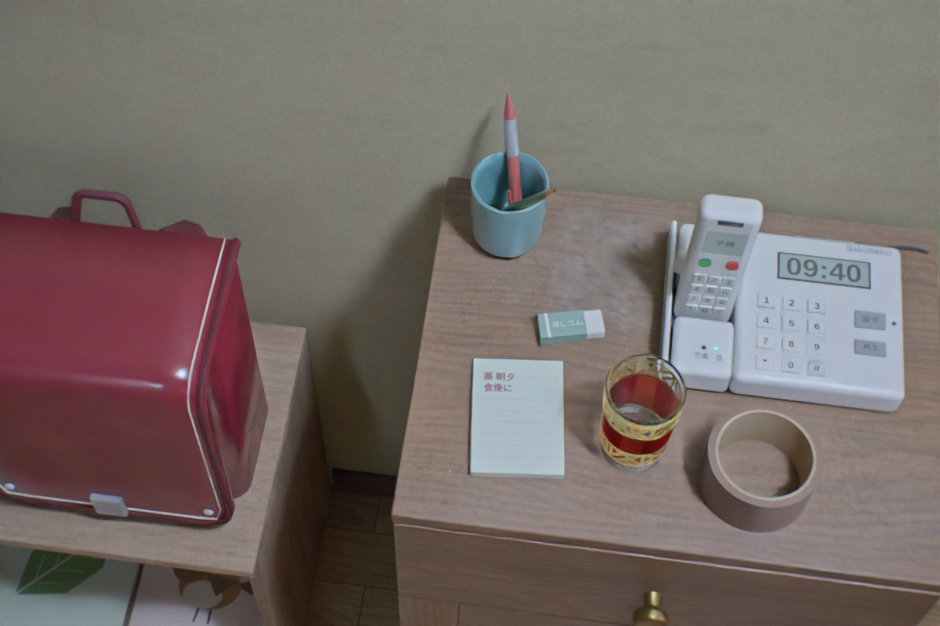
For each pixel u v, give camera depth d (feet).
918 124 3.966
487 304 4.149
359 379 5.663
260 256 4.994
